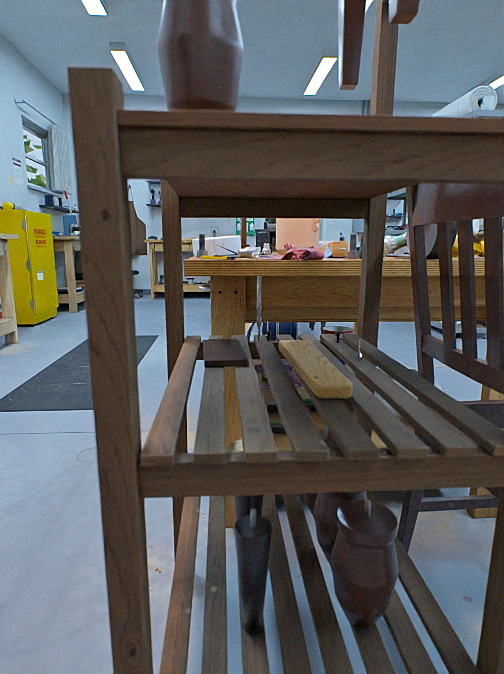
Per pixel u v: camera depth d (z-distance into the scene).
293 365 0.692
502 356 0.665
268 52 5.019
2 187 4.609
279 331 2.508
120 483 0.409
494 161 0.378
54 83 6.001
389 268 1.051
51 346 3.459
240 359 0.704
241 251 1.108
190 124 0.349
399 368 0.698
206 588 0.634
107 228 0.361
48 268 4.547
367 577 0.532
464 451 0.427
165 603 0.977
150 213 6.807
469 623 0.928
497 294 0.647
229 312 1.109
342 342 0.885
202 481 0.423
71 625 0.919
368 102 6.626
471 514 1.295
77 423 1.964
